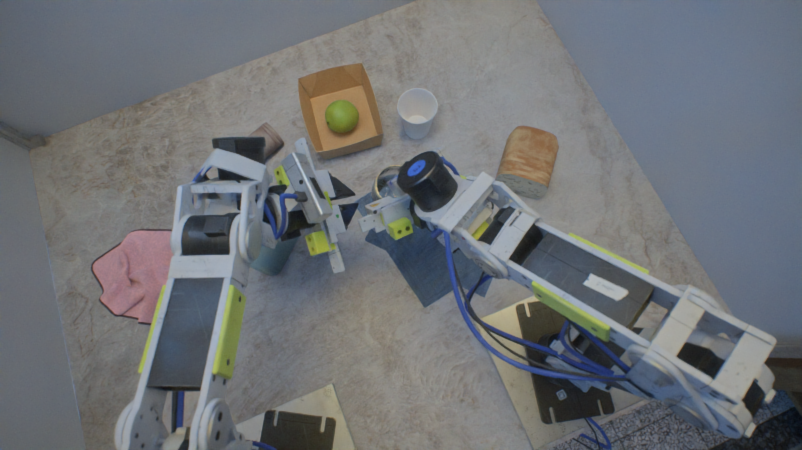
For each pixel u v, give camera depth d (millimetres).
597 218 872
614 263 426
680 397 408
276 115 958
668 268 840
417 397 791
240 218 450
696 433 1418
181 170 929
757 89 601
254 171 498
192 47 899
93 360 827
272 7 888
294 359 816
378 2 989
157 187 920
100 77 877
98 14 758
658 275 837
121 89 926
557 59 975
